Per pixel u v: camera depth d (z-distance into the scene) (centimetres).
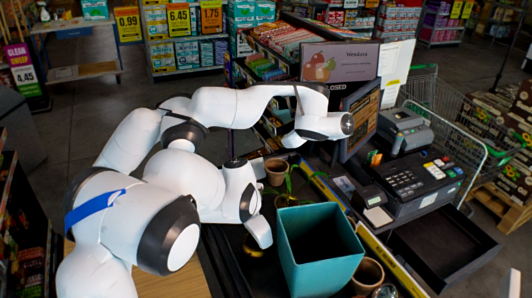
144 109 84.2
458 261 131.8
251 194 81.0
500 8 727.7
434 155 148.7
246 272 106.8
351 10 511.5
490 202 246.8
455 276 115.7
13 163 159.4
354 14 518.3
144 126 81.5
